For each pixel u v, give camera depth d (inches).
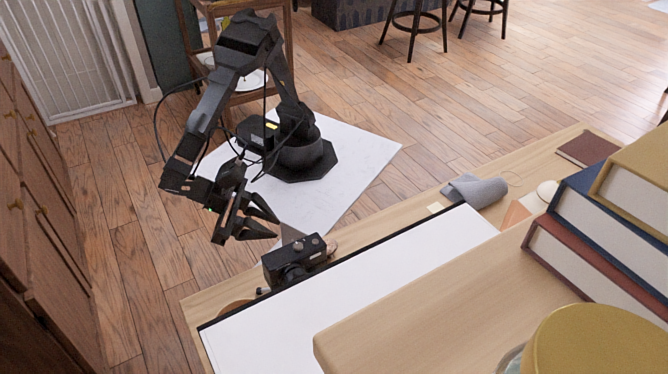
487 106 107.33
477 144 95.20
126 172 86.17
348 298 16.50
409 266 17.69
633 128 100.97
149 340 59.48
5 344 35.31
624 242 7.74
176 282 66.72
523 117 103.79
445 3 120.60
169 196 81.15
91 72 98.98
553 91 113.54
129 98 107.48
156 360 57.38
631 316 5.80
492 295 8.51
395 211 37.56
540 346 5.45
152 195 81.29
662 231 7.20
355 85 114.27
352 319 8.07
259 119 47.13
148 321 61.65
